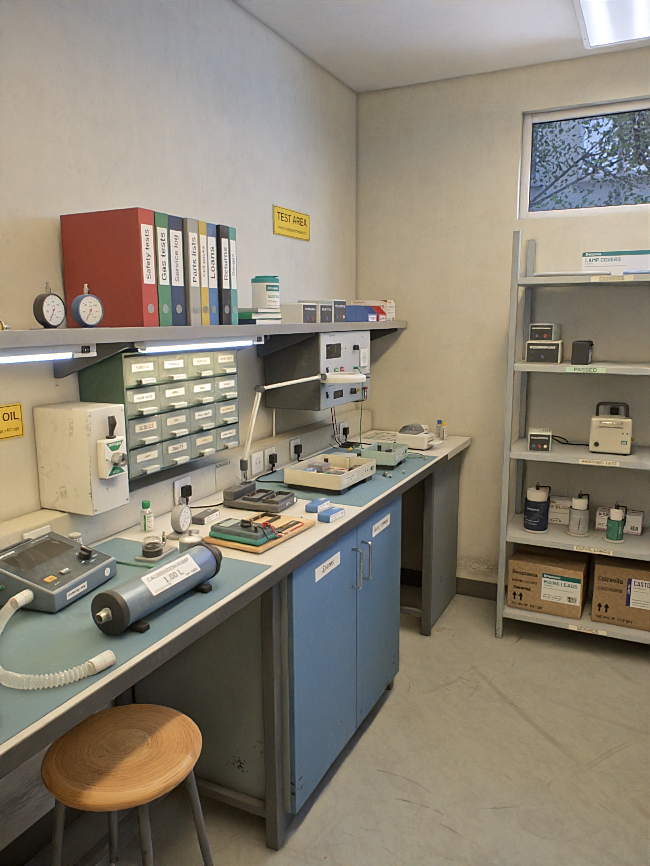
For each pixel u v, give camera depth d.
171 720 1.490
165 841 1.982
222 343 2.109
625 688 2.782
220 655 1.973
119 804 1.255
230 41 2.496
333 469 2.674
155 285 1.784
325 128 3.239
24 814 1.889
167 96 2.206
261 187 2.763
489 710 2.632
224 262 2.061
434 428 3.641
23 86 1.714
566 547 3.012
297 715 1.907
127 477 1.879
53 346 1.508
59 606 1.449
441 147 3.385
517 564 3.190
